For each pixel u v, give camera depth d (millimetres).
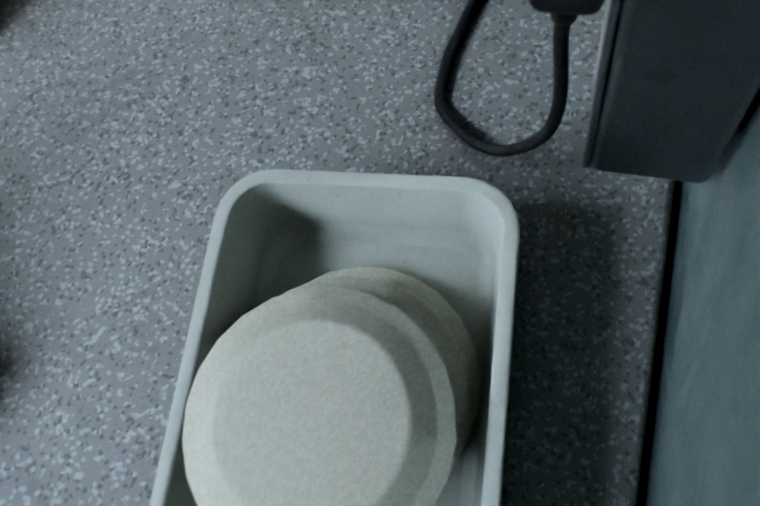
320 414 277
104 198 417
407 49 414
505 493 320
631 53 205
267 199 355
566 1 225
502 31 406
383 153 393
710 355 236
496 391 288
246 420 283
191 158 416
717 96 214
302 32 433
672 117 230
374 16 427
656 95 221
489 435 282
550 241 357
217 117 422
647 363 328
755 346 186
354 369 282
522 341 343
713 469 208
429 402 278
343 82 414
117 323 387
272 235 377
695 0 179
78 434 369
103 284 397
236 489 275
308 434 275
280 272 375
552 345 339
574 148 372
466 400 301
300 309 301
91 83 450
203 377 302
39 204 425
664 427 299
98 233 410
